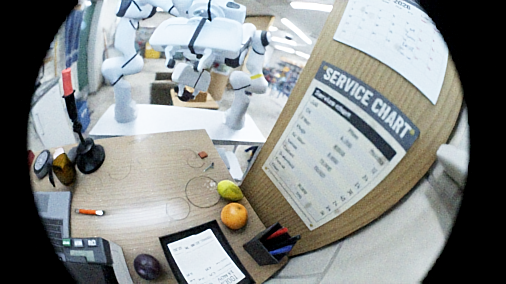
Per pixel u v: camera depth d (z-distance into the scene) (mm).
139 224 213
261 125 2563
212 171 438
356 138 170
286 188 298
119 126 534
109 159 281
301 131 254
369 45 114
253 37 662
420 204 59
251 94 3909
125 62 393
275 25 3240
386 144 128
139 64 464
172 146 449
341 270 108
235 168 1282
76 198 129
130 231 187
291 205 289
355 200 171
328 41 171
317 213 234
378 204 137
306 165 252
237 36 196
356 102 161
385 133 129
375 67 121
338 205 198
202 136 557
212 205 344
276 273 254
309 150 244
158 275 131
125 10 174
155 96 1238
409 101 87
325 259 177
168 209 281
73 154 172
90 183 190
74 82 606
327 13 1266
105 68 321
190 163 426
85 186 172
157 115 743
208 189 379
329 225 212
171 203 297
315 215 238
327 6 1038
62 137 327
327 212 216
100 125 461
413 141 89
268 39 659
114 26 1134
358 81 150
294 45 4954
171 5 239
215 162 474
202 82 502
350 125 176
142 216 232
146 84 2304
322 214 224
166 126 701
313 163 239
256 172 383
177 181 356
